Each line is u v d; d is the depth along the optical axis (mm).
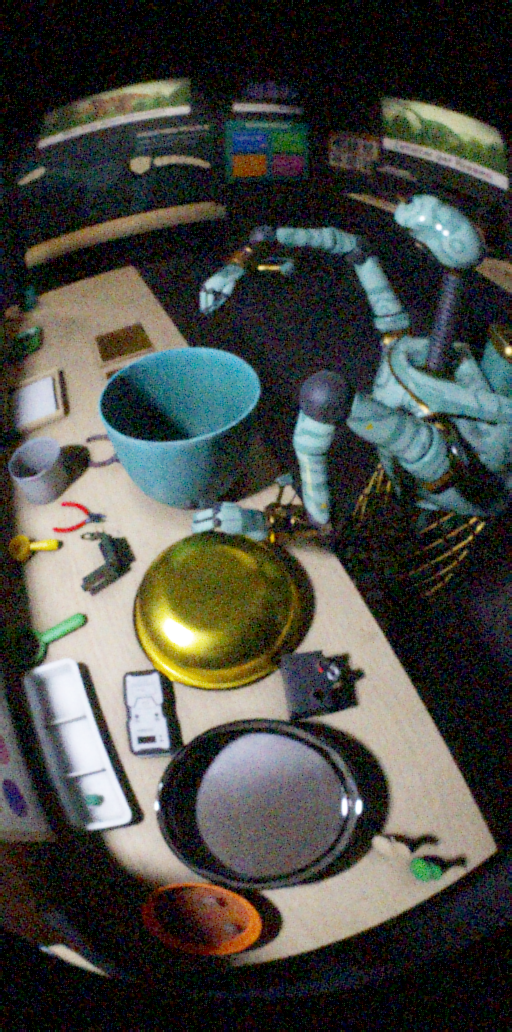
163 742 637
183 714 689
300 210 3850
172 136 2539
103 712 684
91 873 493
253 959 380
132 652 751
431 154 2041
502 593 1610
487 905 758
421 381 677
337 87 1961
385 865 513
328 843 550
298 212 3867
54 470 894
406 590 1118
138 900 468
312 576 841
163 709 671
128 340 1421
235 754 650
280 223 3934
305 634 774
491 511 838
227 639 683
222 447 755
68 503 932
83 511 921
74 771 612
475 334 2258
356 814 524
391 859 519
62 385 1289
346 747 653
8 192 2280
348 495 1898
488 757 1222
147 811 583
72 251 3003
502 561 1699
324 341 2625
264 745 658
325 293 3086
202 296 704
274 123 2664
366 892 480
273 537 686
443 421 662
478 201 1903
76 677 689
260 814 587
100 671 728
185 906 470
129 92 1644
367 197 2791
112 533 897
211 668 679
